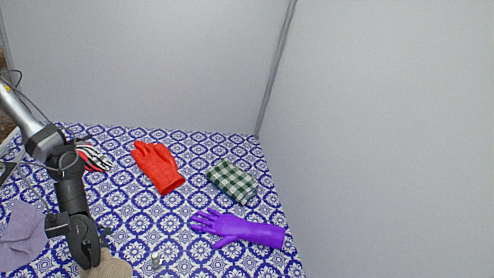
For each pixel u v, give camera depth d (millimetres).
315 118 644
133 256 576
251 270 619
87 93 885
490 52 233
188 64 895
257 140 1150
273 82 990
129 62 844
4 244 475
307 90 696
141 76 888
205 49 870
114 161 833
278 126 909
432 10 309
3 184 618
